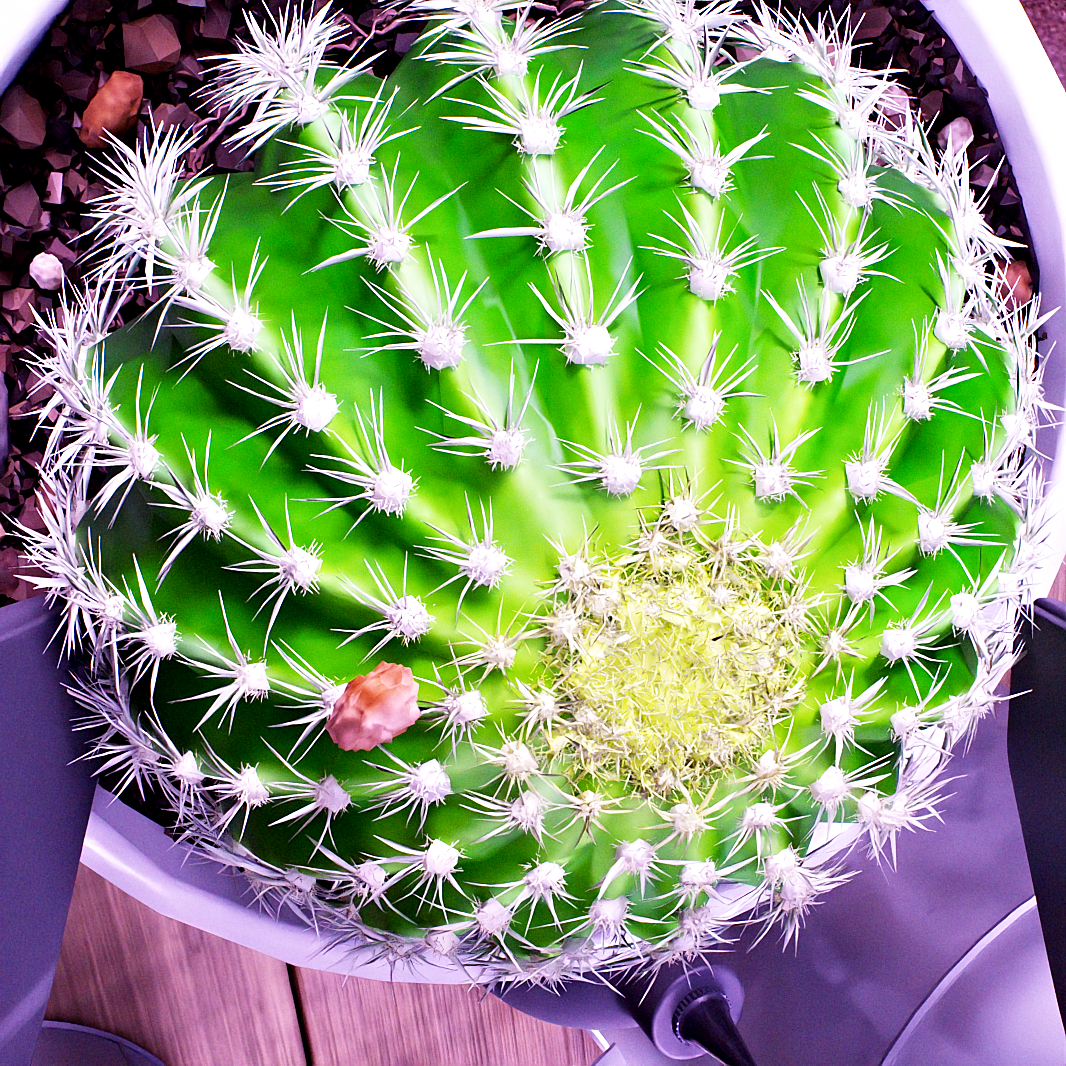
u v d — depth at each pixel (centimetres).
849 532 8.6
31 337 11.6
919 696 9.0
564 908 9.5
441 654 8.2
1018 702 11.2
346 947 13.6
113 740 13.0
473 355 8.0
